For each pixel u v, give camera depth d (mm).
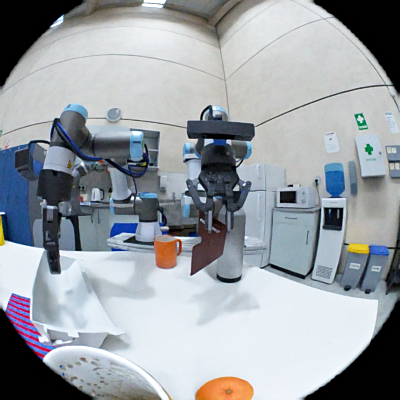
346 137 1002
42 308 71
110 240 559
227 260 343
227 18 2474
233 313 220
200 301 266
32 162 113
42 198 131
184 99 2680
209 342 149
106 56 1745
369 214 766
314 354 56
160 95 2436
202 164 281
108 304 210
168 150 2538
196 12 2611
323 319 123
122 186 524
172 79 2541
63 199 161
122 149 264
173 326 185
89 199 1899
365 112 598
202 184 277
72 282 221
